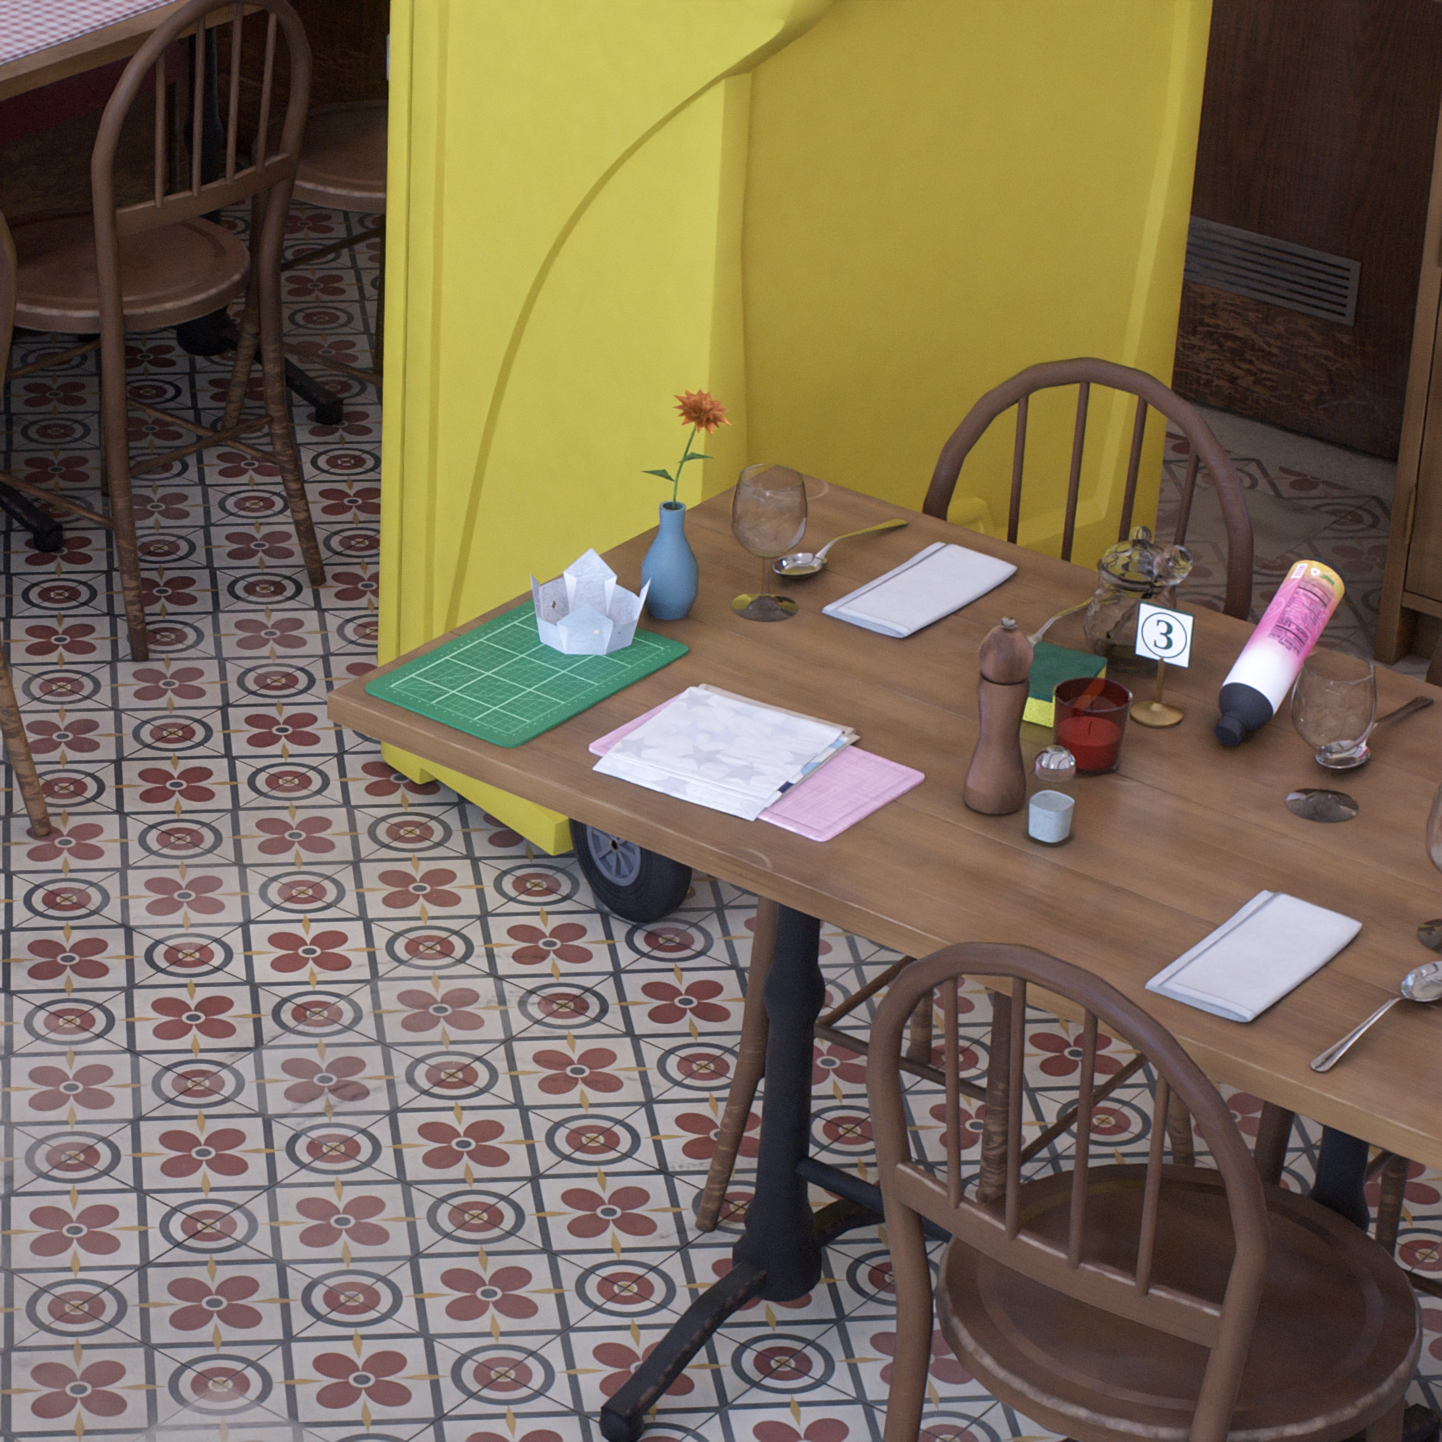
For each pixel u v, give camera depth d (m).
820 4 4.397
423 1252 4.452
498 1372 4.263
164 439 6.343
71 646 5.729
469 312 5.008
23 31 5.666
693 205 4.631
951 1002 3.324
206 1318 4.350
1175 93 4.964
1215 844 3.669
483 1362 4.278
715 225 4.610
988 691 3.671
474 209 4.943
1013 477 4.375
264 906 5.101
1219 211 6.271
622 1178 4.572
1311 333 6.236
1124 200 5.006
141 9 5.749
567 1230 4.486
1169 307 5.098
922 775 3.780
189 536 6.037
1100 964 3.490
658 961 4.978
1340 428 6.260
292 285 6.892
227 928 5.055
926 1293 3.529
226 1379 4.257
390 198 5.052
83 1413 4.208
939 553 4.177
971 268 4.899
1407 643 5.655
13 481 5.785
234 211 7.196
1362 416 6.226
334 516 6.093
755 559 4.189
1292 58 6.094
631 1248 4.455
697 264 4.654
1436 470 5.489
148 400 6.475
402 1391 4.236
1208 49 6.186
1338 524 6.045
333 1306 4.367
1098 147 4.942
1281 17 6.083
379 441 6.329
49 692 5.608
